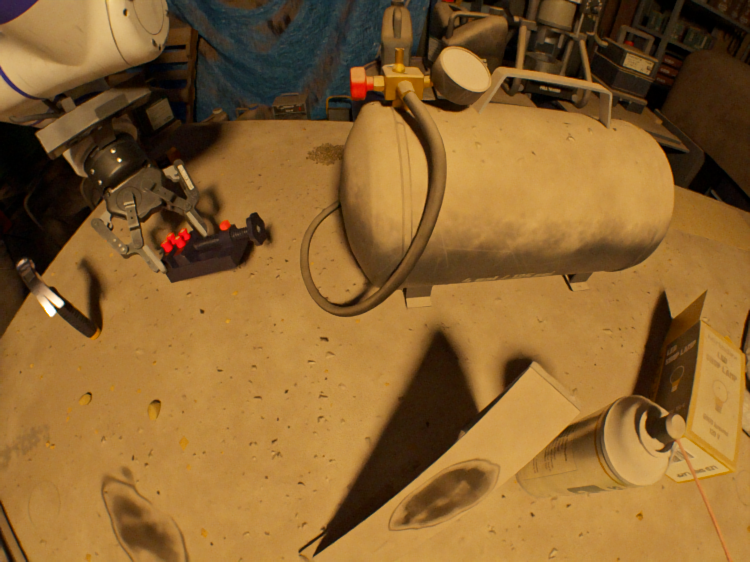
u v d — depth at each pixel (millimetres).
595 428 182
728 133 711
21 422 268
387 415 329
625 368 359
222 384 340
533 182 269
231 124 736
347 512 267
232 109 2363
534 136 273
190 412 316
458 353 376
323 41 2023
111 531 220
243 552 233
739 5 1095
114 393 317
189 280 429
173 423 306
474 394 345
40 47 126
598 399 336
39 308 382
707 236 541
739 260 503
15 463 234
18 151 1816
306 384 347
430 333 392
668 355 340
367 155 263
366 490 281
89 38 146
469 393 345
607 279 452
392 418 328
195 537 235
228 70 2102
